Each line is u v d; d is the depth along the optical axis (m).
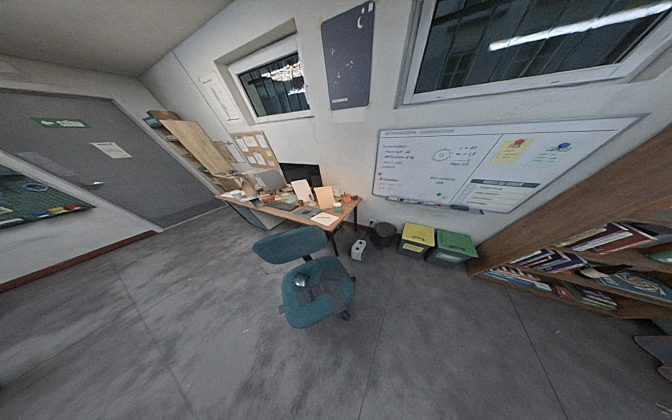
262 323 0.972
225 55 0.949
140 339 0.924
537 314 0.946
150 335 0.941
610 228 0.590
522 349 0.802
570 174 0.676
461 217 1.109
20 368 0.828
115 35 0.905
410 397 0.676
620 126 0.518
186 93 1.369
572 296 0.969
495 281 1.128
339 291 0.805
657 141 0.490
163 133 1.719
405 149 0.892
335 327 0.933
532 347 0.807
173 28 0.873
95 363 0.832
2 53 1.018
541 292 1.003
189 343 0.894
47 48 0.990
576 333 0.852
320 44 0.705
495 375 0.723
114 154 1.576
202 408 0.675
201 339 0.909
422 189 1.053
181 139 1.586
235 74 1.082
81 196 1.441
